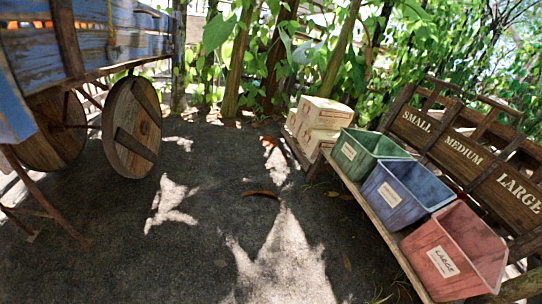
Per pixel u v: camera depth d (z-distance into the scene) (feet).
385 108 6.247
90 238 1.406
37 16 0.298
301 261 1.876
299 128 3.886
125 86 1.594
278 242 2.062
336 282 1.672
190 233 1.907
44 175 1.760
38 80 0.409
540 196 0.561
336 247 2.110
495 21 4.497
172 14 2.164
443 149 1.644
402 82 5.046
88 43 0.666
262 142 4.178
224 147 3.685
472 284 0.575
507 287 0.631
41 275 0.830
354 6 3.323
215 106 5.475
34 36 0.323
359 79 4.610
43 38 0.370
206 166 3.039
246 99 4.980
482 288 0.504
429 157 1.840
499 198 0.944
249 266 1.724
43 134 1.518
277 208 2.557
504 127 0.952
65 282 0.920
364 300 1.469
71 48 0.528
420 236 1.078
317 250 2.038
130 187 2.214
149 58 1.667
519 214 0.724
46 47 0.401
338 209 2.758
